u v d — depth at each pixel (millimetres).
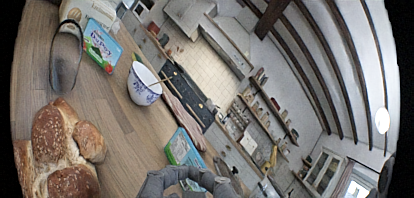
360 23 348
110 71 313
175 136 333
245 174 1874
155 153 298
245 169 1865
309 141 2259
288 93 2319
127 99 335
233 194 105
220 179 141
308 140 2263
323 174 1355
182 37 2540
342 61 898
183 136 322
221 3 2439
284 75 2322
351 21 480
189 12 2207
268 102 2244
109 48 286
